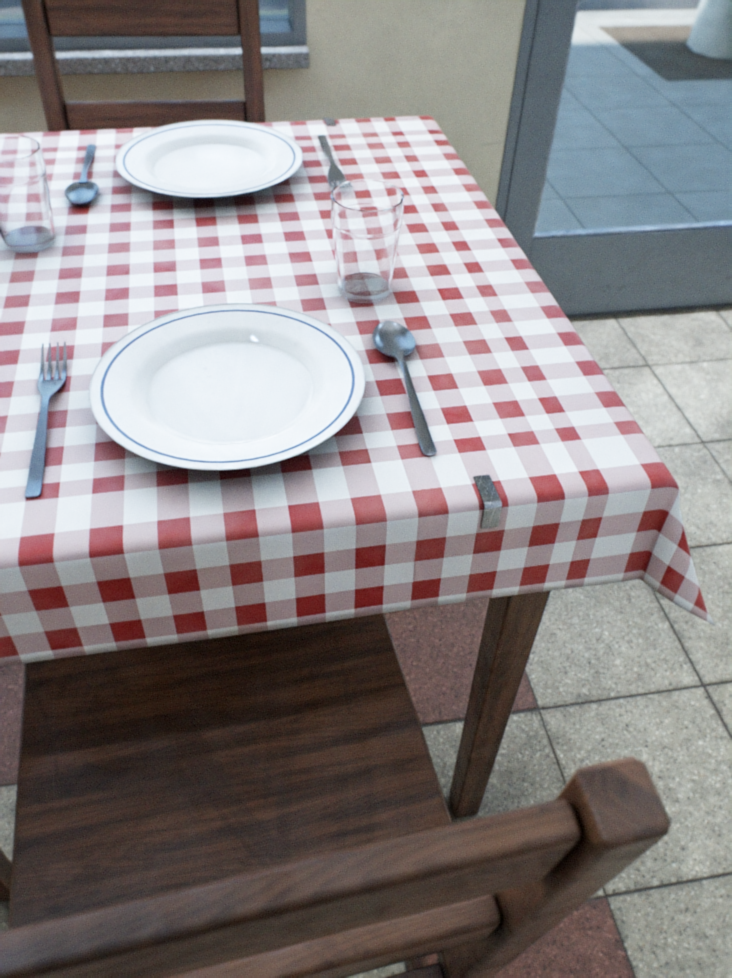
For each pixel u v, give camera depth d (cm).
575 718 134.1
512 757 128.9
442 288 86.8
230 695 84.8
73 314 81.3
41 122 164.0
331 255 91.3
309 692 85.3
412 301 84.8
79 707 83.3
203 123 112.5
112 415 67.1
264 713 83.4
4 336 78.2
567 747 130.3
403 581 68.0
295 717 83.1
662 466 67.5
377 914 36.4
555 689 138.0
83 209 97.6
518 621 85.9
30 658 65.4
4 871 108.3
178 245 91.9
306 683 86.0
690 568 70.7
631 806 33.7
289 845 73.9
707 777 127.3
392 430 69.8
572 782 34.8
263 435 67.7
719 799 124.8
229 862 72.7
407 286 86.9
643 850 35.0
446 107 175.7
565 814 34.3
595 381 75.7
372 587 67.7
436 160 110.9
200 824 75.0
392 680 86.6
